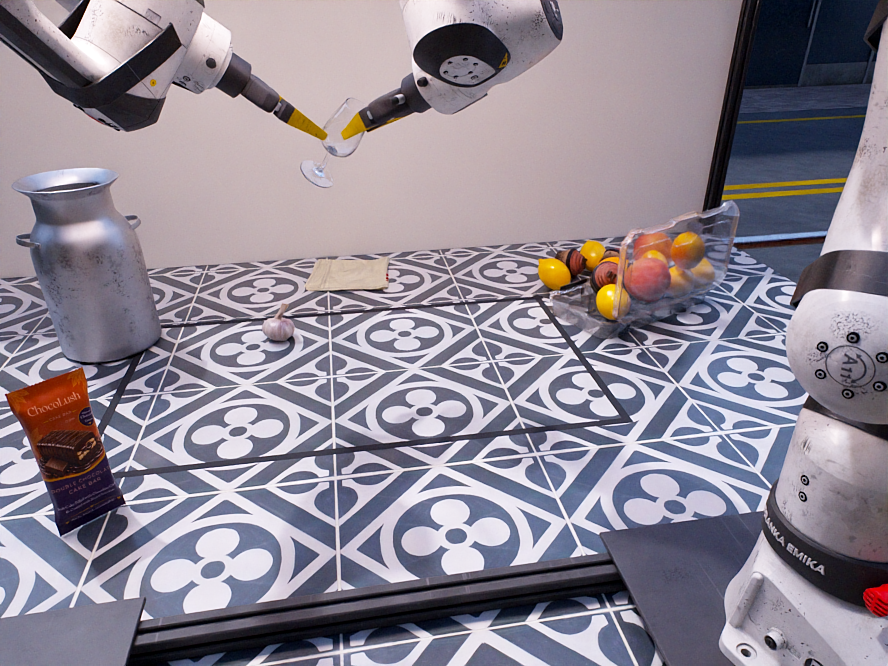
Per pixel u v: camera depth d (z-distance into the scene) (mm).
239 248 1540
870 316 382
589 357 1147
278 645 650
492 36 674
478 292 1396
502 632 661
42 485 864
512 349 1175
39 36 579
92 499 788
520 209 1614
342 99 1425
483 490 846
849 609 520
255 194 1488
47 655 604
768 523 570
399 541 769
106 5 653
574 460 898
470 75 712
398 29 1380
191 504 828
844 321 392
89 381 1091
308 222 1539
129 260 1106
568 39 1447
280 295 1390
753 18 1469
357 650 644
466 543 766
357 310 1322
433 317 1292
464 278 1464
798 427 538
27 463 904
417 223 1586
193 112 1387
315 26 1351
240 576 726
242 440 944
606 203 1646
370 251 1599
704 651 600
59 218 1037
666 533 728
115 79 654
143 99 687
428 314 1304
